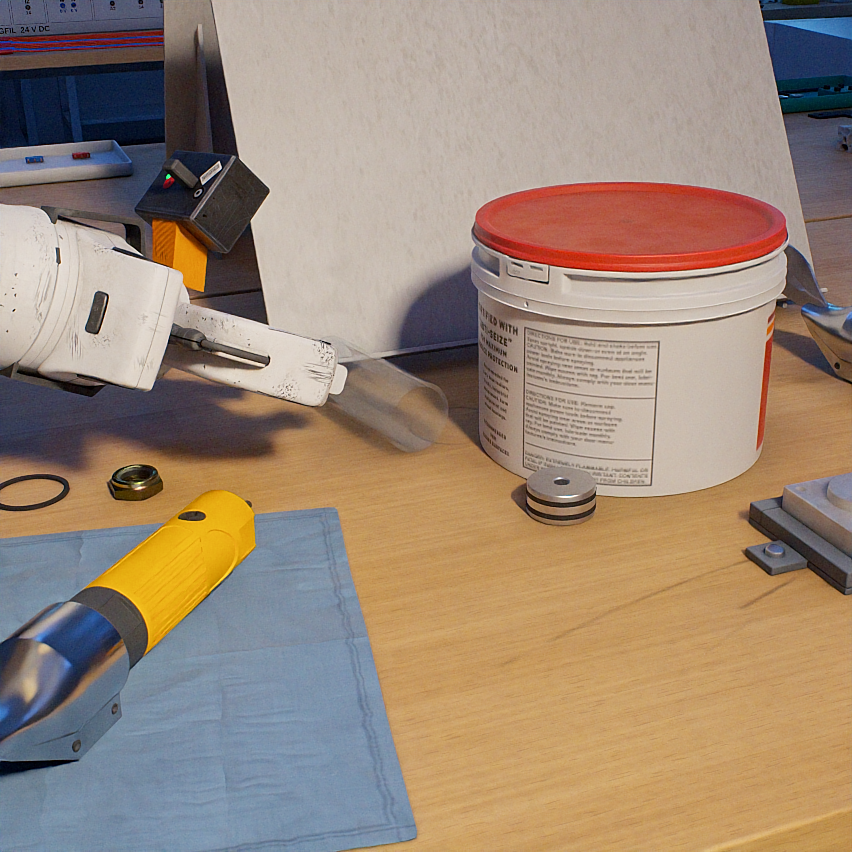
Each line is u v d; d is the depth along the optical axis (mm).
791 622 597
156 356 625
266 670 567
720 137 1026
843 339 863
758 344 719
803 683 552
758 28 1049
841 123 1801
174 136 1219
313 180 919
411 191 941
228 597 628
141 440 813
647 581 635
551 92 985
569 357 699
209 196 688
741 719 529
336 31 937
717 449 722
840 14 3472
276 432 820
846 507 644
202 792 492
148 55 2880
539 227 741
